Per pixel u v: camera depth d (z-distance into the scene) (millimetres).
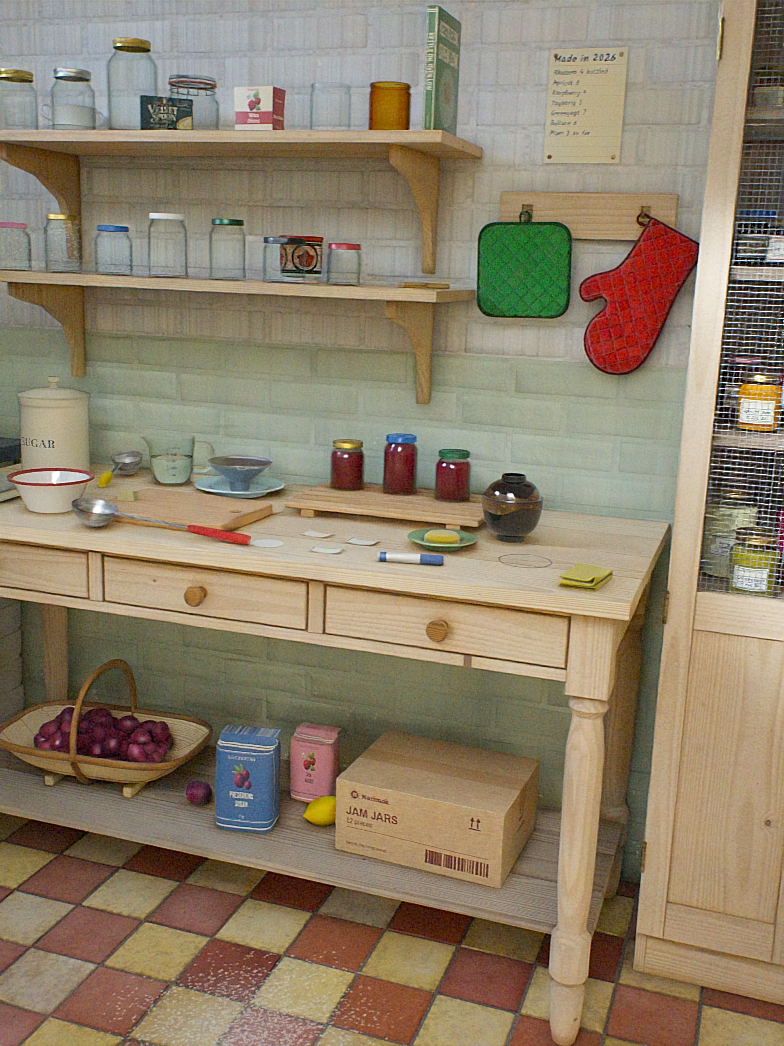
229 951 2174
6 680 2827
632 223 2168
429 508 2196
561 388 2298
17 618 2840
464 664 1849
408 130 2004
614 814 2346
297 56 2340
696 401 1886
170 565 1998
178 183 2487
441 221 2310
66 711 2483
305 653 2620
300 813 2327
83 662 2836
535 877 2118
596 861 2182
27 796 2360
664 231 2114
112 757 2385
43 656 2758
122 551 1989
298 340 2466
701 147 2121
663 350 2217
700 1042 1969
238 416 2552
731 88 1773
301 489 2473
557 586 1788
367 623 1892
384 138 2020
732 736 1988
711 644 1967
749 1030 2005
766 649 1938
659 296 2142
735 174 1796
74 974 2090
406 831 2124
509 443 2360
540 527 2193
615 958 2197
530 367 2311
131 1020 1972
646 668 2359
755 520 1903
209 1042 1923
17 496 2298
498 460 2373
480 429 2374
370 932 2251
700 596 1950
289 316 2462
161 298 2555
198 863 2484
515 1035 1968
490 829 2056
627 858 2460
